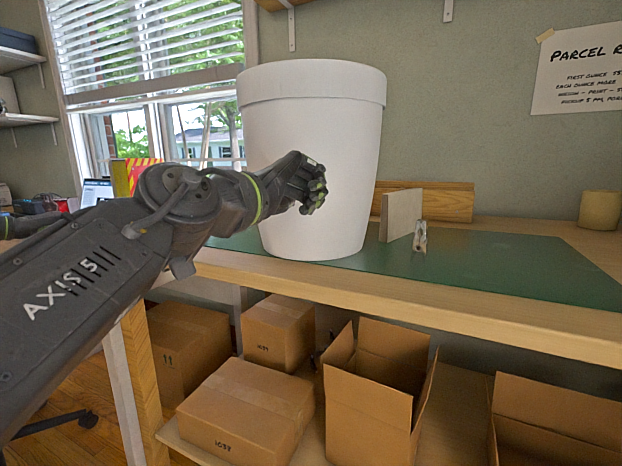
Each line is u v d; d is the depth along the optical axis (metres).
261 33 1.166
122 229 0.190
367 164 0.502
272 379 0.867
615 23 0.742
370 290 0.411
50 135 1.992
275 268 0.498
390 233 0.635
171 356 1.154
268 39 1.159
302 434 0.789
